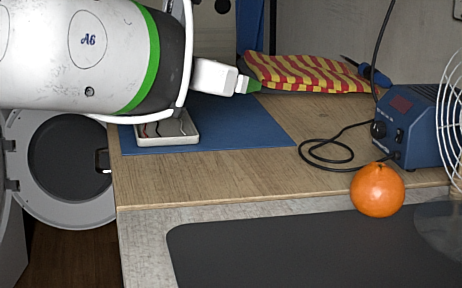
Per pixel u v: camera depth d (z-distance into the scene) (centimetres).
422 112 73.8
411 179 74.5
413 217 64.3
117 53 48.7
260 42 203.7
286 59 121.2
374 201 62.2
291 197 70.4
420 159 75.7
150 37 52.3
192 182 72.9
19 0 43.4
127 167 76.7
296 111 99.0
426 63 103.5
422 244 58.9
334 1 142.5
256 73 108.2
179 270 54.4
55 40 43.3
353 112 99.2
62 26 43.6
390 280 53.1
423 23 103.5
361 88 106.6
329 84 105.9
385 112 80.1
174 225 62.9
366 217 64.3
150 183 72.4
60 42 43.6
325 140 86.1
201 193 70.1
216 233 60.9
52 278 188.1
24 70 43.6
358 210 64.7
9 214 175.9
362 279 53.3
